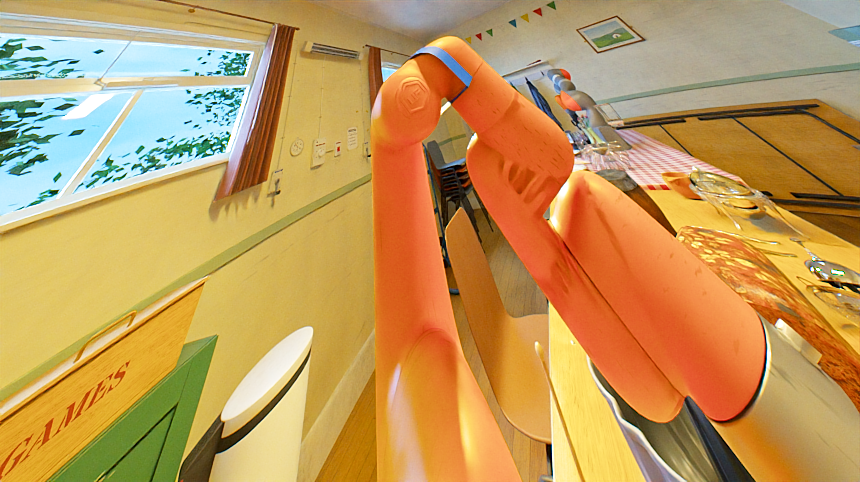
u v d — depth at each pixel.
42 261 1.137
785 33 2.846
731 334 0.174
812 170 2.455
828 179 2.413
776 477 0.162
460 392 0.164
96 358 0.953
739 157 2.619
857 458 0.156
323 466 1.507
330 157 2.138
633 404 0.186
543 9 4.176
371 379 1.768
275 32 2.102
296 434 1.051
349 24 3.367
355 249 1.995
